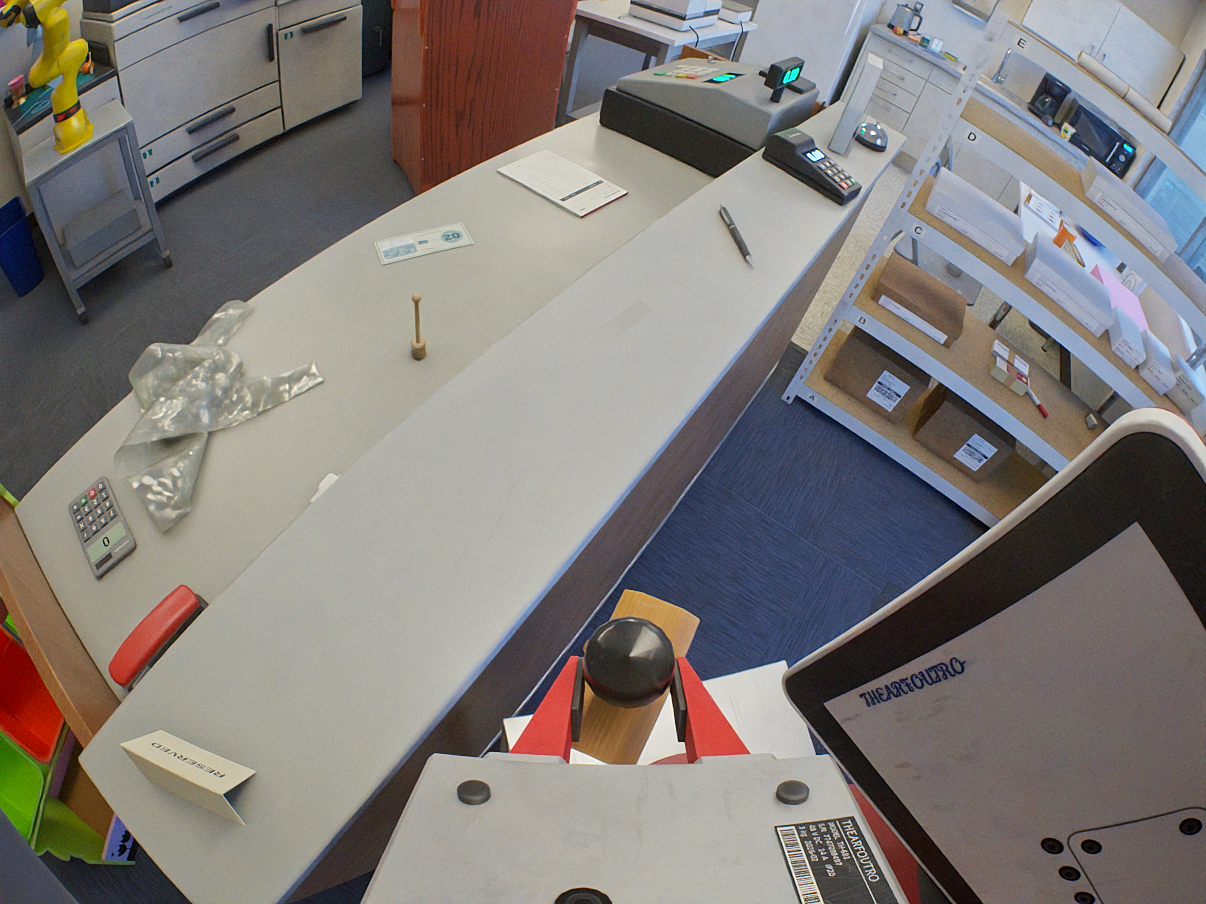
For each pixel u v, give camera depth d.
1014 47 0.963
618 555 1.075
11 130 1.254
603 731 0.193
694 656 1.538
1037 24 2.531
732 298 0.726
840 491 1.944
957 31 3.125
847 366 1.967
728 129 1.142
